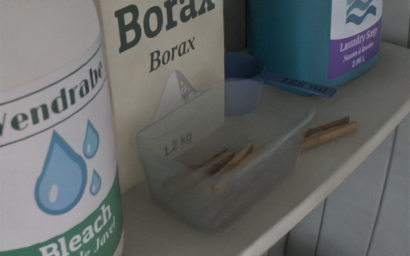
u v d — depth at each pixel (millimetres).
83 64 244
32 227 258
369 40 455
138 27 348
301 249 830
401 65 474
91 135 261
